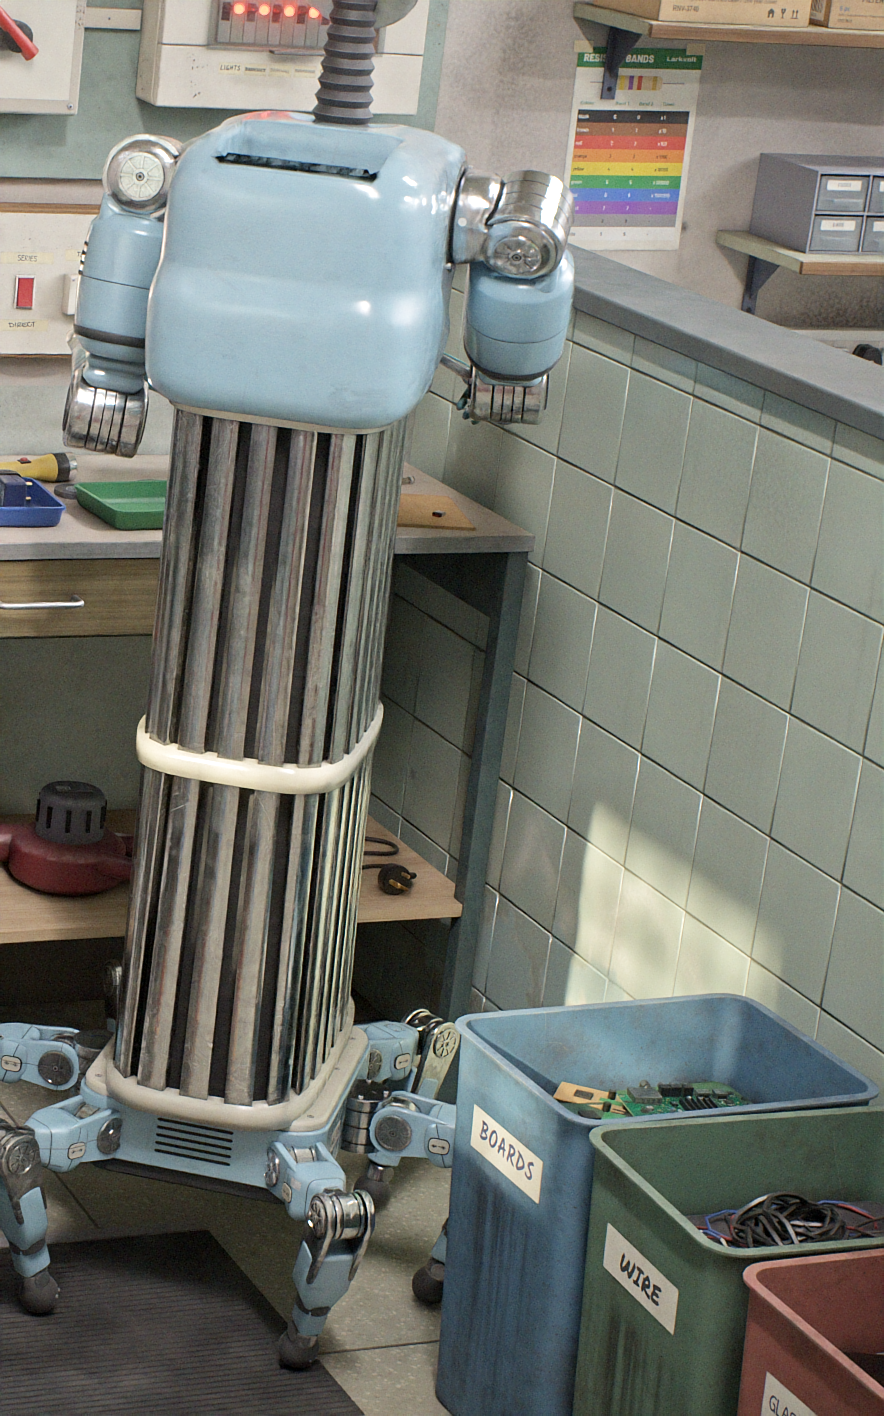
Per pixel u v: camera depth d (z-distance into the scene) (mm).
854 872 3761
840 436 3756
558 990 4409
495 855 4561
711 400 4006
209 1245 4148
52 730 4706
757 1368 3162
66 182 4445
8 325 4425
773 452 3884
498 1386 3685
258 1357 3885
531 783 4458
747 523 3941
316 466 3607
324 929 3806
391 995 4877
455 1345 3772
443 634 4682
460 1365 3765
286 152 3650
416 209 3502
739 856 3984
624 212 4750
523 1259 3608
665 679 4128
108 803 4775
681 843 4106
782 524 3872
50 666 4672
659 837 4154
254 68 4378
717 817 4027
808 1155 3555
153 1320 3949
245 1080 3805
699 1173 3515
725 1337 3251
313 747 3689
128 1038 3845
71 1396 3763
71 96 4296
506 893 4535
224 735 3695
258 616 3660
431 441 4696
